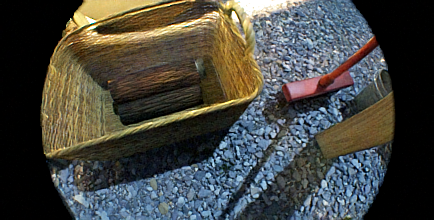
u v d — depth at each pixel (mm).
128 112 490
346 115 558
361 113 319
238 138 525
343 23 762
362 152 497
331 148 441
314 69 628
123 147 353
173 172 473
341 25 753
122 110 484
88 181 454
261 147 503
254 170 486
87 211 417
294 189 453
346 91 590
